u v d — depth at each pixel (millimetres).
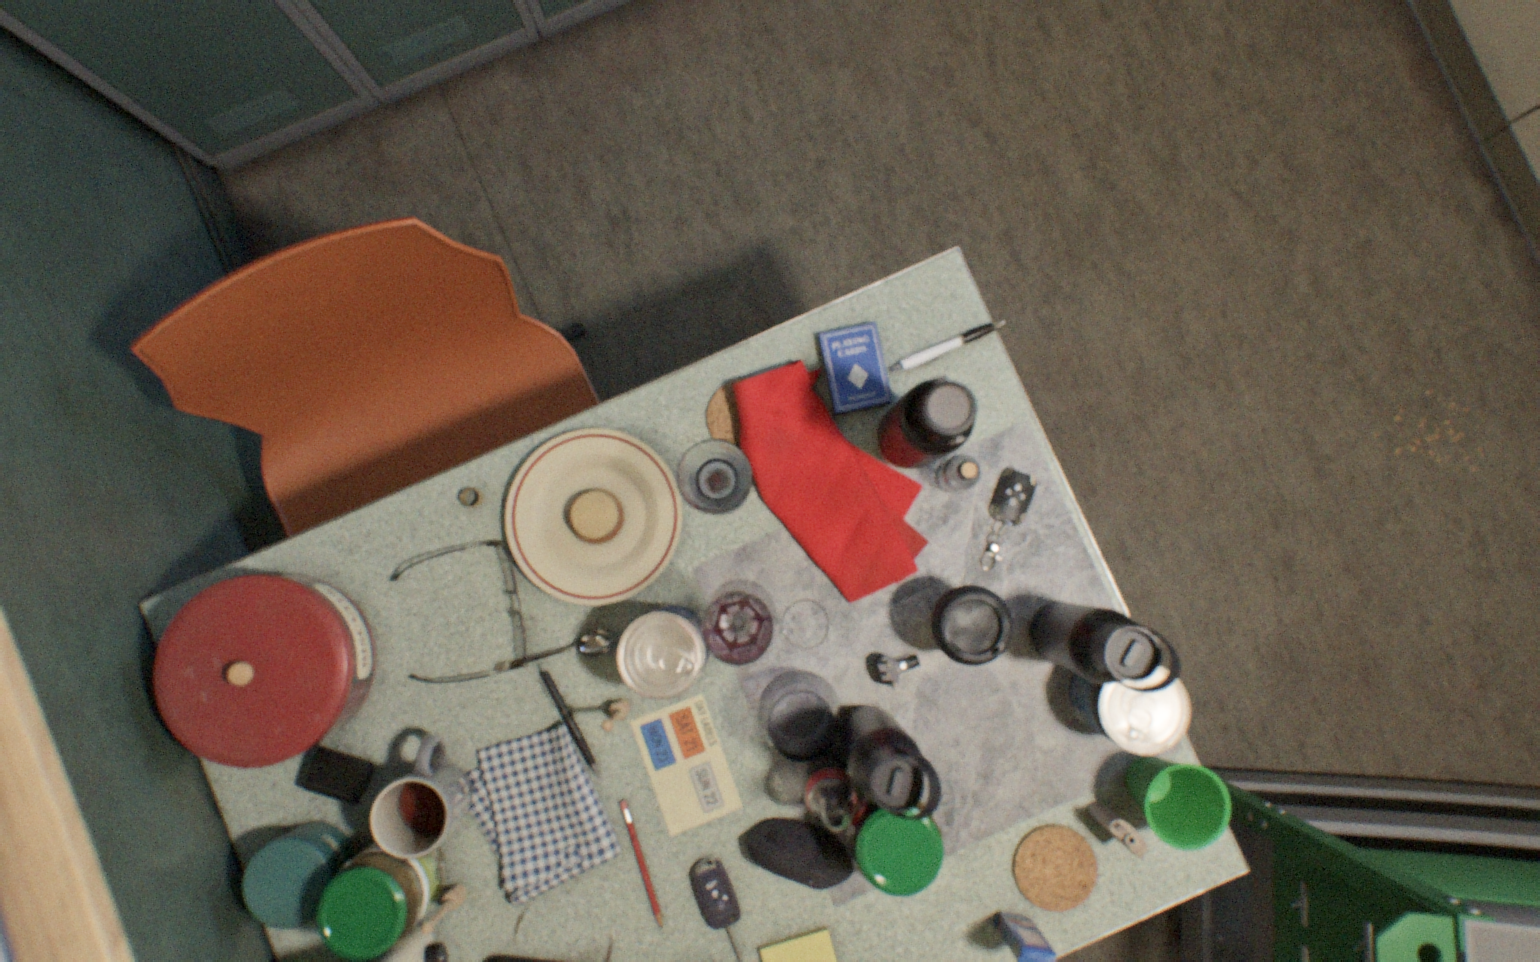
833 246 1959
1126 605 1910
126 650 1123
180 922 1029
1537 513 1925
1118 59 1987
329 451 1464
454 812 1078
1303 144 1975
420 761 1075
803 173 1969
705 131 1975
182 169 1846
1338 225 1964
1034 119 1978
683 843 1154
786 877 1094
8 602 989
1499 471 1930
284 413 1412
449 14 1779
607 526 1148
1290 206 1967
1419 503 1926
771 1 1994
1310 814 1527
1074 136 1976
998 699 1165
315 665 1076
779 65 1985
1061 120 1978
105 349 1342
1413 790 1737
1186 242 1961
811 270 1956
